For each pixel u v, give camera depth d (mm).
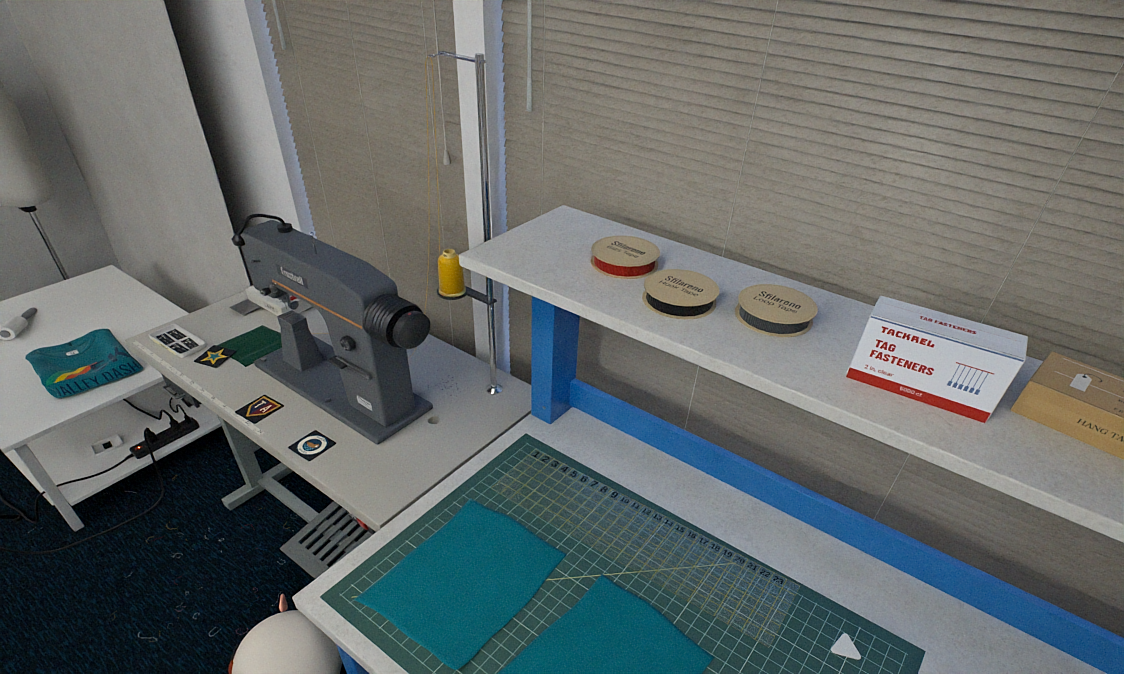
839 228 1111
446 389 1683
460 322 1923
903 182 1016
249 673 1562
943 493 1244
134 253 2918
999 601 1134
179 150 2119
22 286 2969
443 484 1393
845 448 1330
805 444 1388
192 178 2167
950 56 902
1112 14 783
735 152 1156
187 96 1915
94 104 2357
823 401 839
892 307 833
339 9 1571
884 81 962
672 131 1206
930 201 1006
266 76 1840
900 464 1270
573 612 1154
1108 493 724
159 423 2391
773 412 1392
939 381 815
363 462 1463
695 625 1143
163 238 2602
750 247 1229
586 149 1343
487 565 1227
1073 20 809
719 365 908
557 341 1412
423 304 1994
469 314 1878
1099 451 780
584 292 1043
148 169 2370
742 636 1129
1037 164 904
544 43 1280
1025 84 868
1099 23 796
